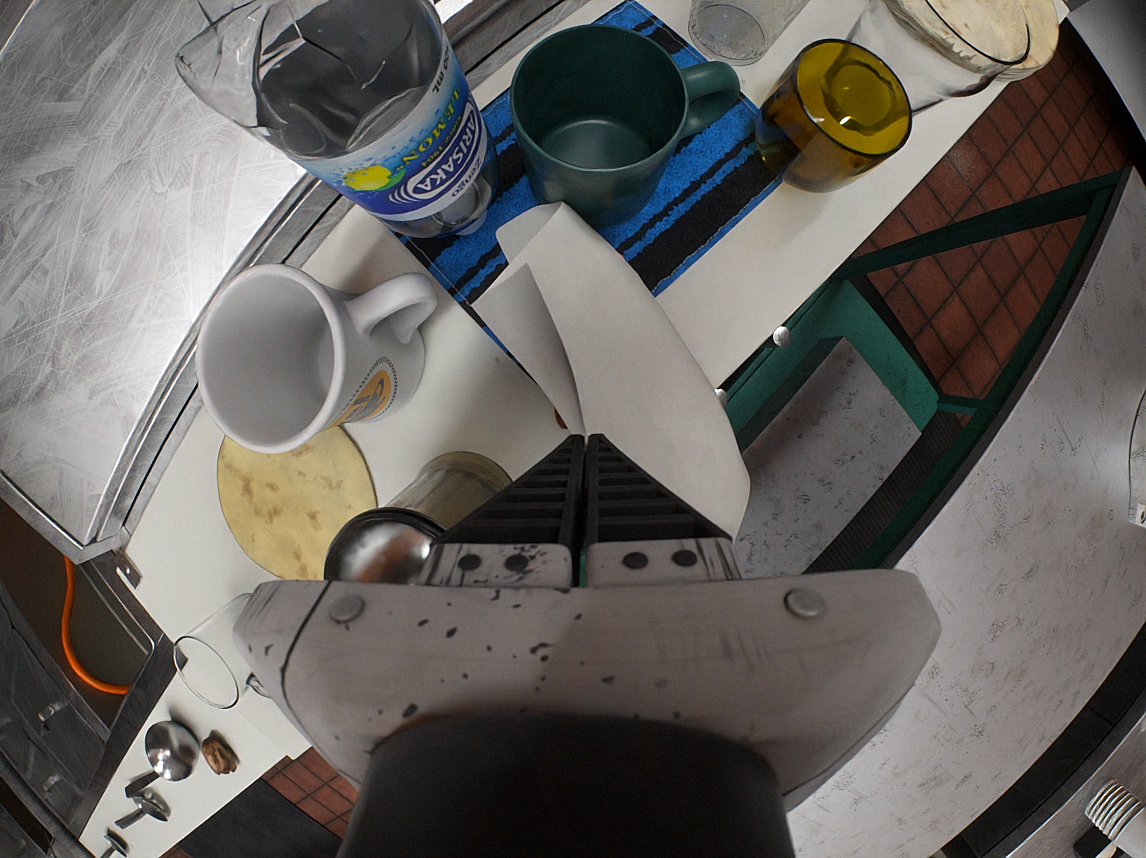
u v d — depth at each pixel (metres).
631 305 0.259
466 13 0.238
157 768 0.352
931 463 1.221
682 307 0.300
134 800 0.448
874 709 0.054
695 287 0.297
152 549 0.337
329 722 0.052
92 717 0.442
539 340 0.171
